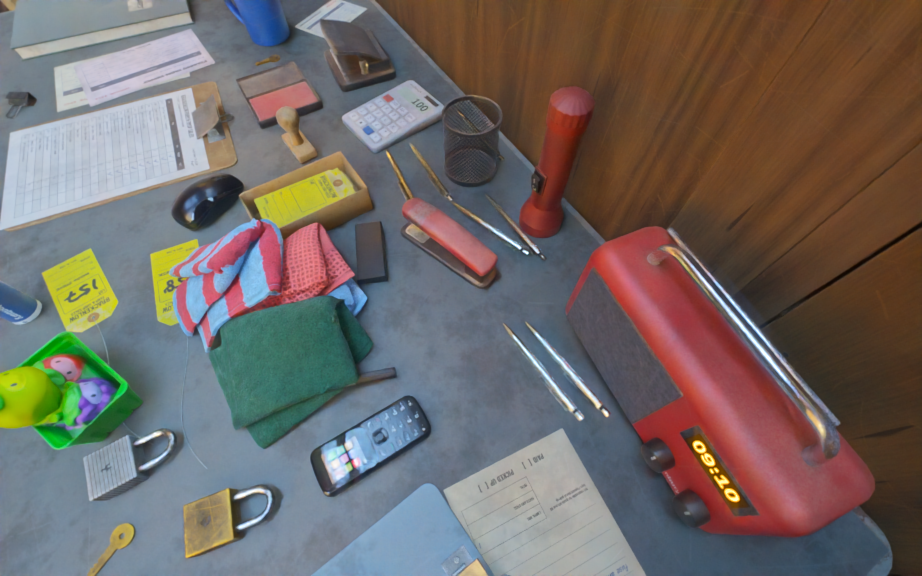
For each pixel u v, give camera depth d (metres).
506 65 0.608
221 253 0.445
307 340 0.439
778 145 0.337
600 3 0.422
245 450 0.432
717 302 0.311
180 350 0.487
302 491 0.413
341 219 0.574
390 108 0.681
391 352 0.487
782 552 0.389
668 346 0.333
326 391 0.434
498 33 0.590
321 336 0.440
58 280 0.533
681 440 0.350
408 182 0.623
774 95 0.323
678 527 0.399
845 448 0.292
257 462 0.426
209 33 0.822
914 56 0.249
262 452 0.431
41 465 0.423
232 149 0.652
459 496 0.411
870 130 0.282
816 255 0.350
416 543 0.388
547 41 0.512
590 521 0.400
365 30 0.762
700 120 0.385
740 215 0.393
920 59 0.247
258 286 0.455
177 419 0.447
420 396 0.461
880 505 0.403
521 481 0.418
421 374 0.474
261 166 0.638
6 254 0.553
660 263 0.368
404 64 0.773
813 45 0.288
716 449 0.311
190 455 0.429
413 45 0.807
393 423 0.432
